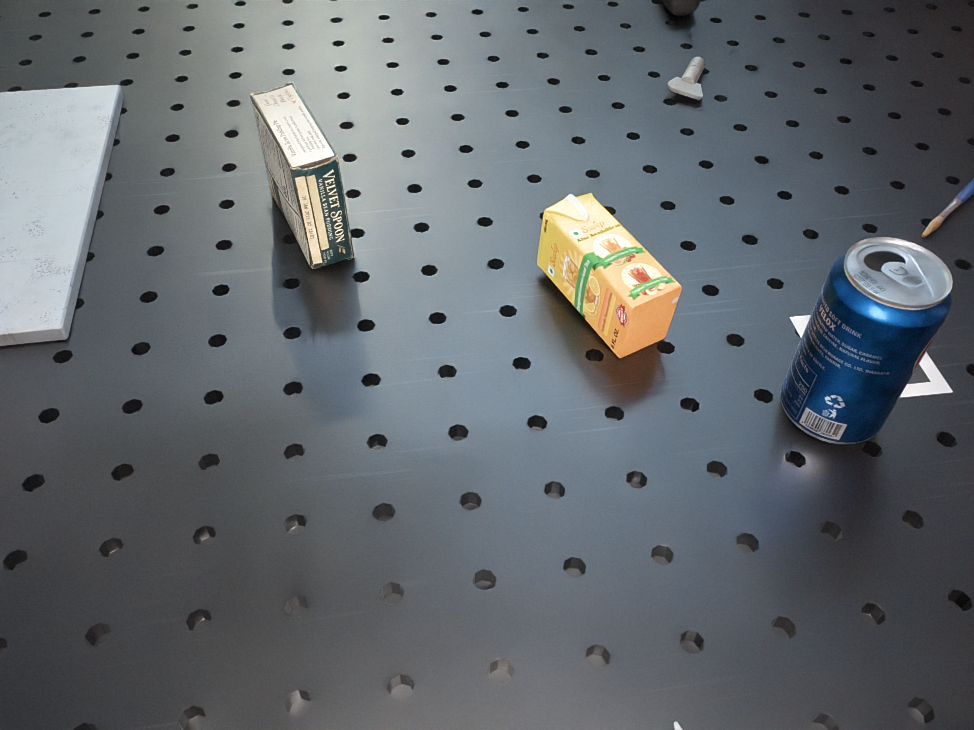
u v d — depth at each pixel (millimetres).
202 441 515
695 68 803
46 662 422
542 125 759
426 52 845
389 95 789
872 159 732
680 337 583
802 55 855
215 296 602
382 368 558
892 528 483
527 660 427
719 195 693
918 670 427
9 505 482
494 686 418
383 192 688
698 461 512
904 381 477
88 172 675
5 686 413
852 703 415
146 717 405
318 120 758
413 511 485
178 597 446
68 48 837
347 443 516
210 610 442
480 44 858
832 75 829
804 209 683
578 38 870
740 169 719
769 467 510
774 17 910
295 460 507
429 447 515
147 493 490
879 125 769
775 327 591
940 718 411
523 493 494
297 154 567
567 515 485
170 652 426
